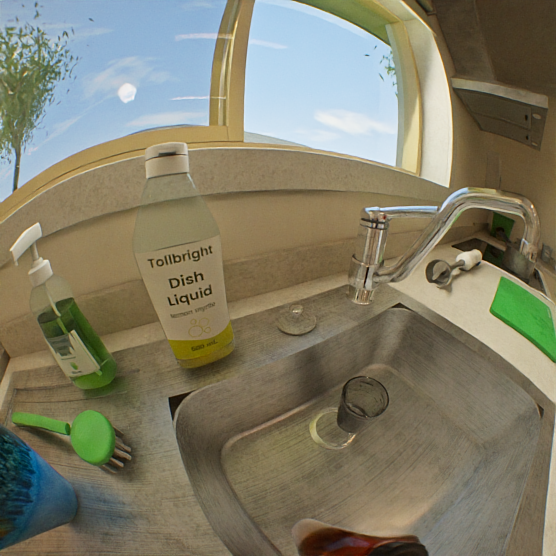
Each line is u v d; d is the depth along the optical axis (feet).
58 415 0.320
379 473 0.623
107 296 0.731
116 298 0.760
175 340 0.602
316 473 0.665
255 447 0.781
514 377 0.495
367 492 0.545
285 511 0.493
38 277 0.301
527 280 1.433
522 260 1.456
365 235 0.917
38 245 0.466
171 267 0.491
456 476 0.448
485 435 0.543
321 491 0.581
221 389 0.667
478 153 2.354
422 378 0.991
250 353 0.775
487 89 0.735
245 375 0.699
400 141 2.245
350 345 0.987
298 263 1.218
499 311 0.919
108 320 0.770
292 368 0.818
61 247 0.568
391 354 1.172
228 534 0.228
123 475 0.276
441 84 1.236
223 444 0.765
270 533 0.379
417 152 2.019
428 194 1.704
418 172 2.181
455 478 0.439
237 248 1.073
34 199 0.339
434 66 1.097
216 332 0.670
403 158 2.230
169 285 0.510
